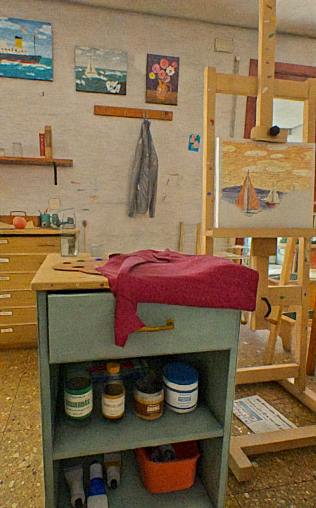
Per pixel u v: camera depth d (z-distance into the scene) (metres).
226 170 1.137
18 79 2.073
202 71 2.302
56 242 1.728
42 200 2.247
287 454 1.053
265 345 1.946
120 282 0.564
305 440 1.049
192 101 2.329
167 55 2.232
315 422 1.219
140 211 2.272
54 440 0.659
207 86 1.141
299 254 1.295
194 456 0.791
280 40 2.375
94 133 2.233
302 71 2.442
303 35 2.393
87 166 2.266
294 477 0.960
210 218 1.180
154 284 0.573
